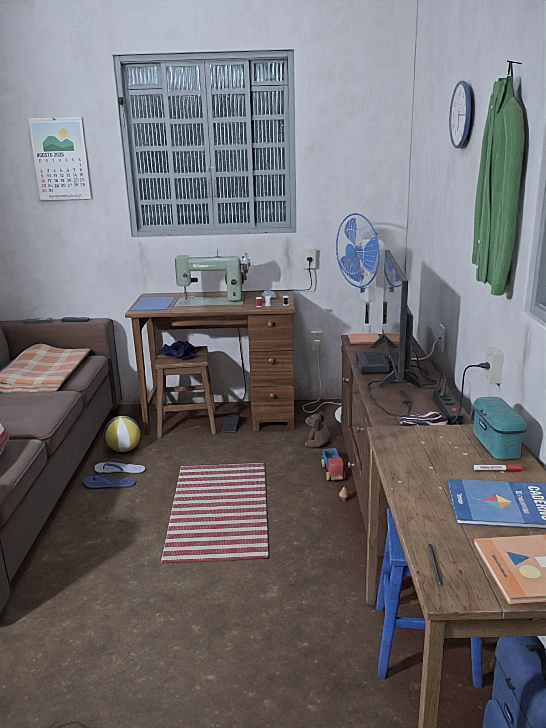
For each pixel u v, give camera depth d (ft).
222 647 7.080
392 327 9.164
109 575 8.299
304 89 11.437
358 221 12.262
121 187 12.035
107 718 6.254
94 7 10.976
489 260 7.043
